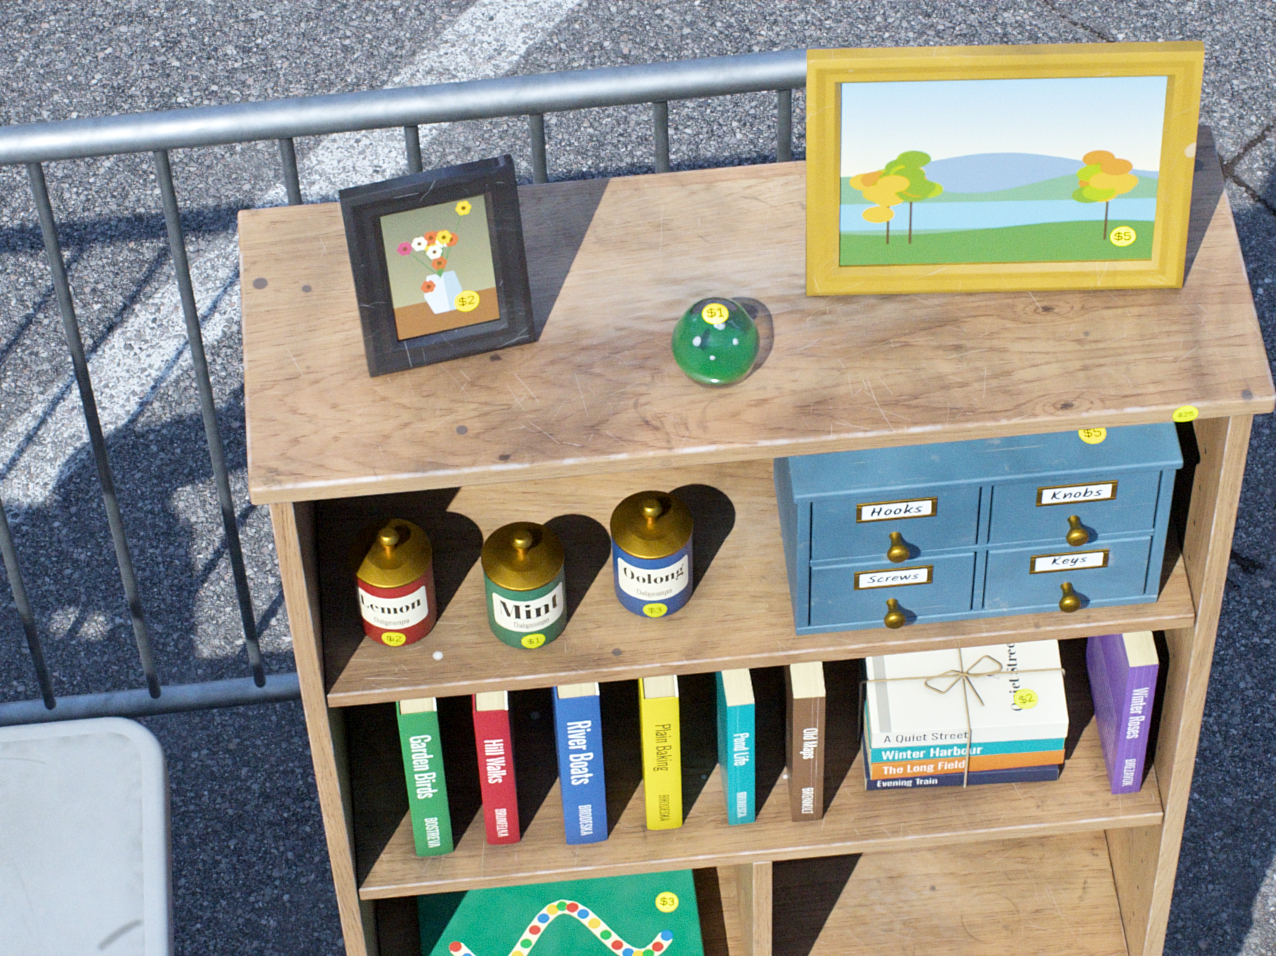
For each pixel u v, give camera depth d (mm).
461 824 3522
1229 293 3050
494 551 3194
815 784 3465
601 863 3494
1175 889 4336
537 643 3242
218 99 5083
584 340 3037
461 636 3259
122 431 4758
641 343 3034
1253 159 4978
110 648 4566
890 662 3501
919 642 3247
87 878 3520
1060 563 3199
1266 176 4961
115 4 5190
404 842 3512
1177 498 3297
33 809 3566
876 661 3502
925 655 3505
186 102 5081
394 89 3607
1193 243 3081
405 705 3324
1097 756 3549
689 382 3009
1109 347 3020
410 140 3646
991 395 2995
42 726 3621
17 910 3502
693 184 3131
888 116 2939
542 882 3503
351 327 3050
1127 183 2986
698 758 3558
